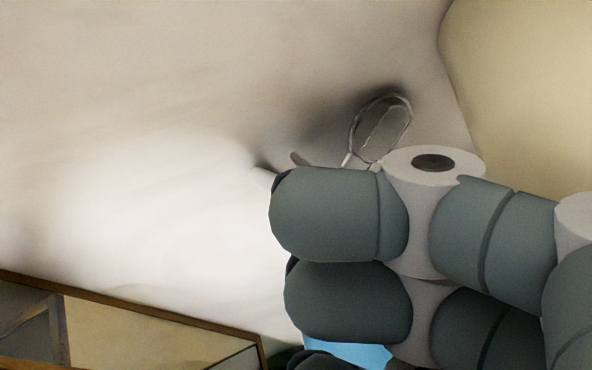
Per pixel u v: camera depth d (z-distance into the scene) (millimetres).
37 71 245
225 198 335
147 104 271
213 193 329
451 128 335
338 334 201
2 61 238
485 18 252
